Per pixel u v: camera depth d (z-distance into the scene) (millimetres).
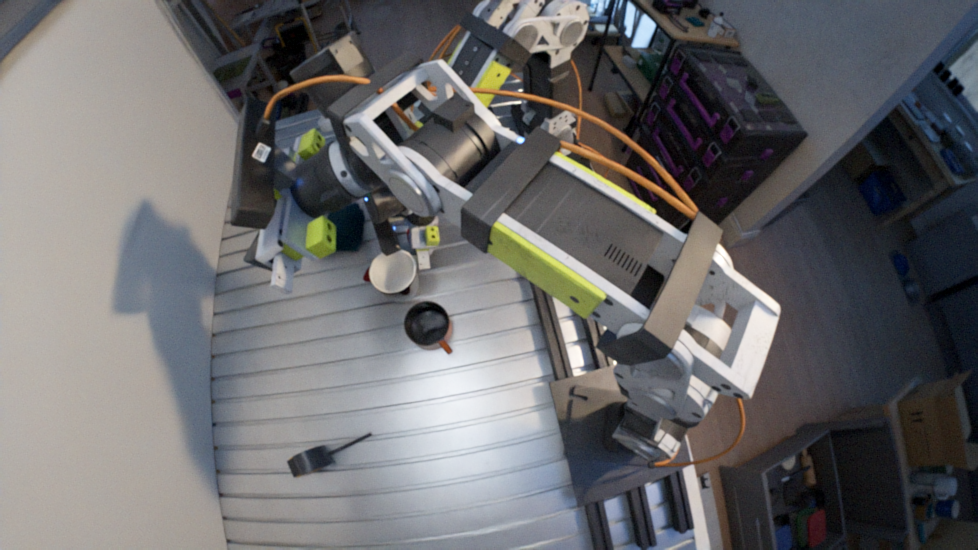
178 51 549
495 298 671
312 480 529
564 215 195
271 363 616
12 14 362
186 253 592
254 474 525
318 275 692
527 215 196
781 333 1377
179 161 584
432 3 2557
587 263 183
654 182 1471
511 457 554
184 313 558
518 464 549
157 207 511
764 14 933
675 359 158
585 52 2215
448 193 207
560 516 508
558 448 558
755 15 979
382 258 613
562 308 662
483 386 605
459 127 213
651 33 1721
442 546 488
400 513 512
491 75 382
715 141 1019
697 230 179
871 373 1243
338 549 477
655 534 482
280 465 536
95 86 332
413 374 614
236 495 513
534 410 598
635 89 1528
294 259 289
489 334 650
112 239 390
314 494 528
